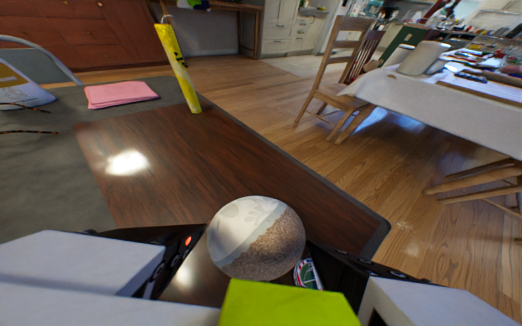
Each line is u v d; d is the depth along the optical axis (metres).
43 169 0.244
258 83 2.226
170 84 0.495
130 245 0.052
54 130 0.304
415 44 3.062
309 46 3.557
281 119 1.621
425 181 1.217
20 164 0.245
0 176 0.229
